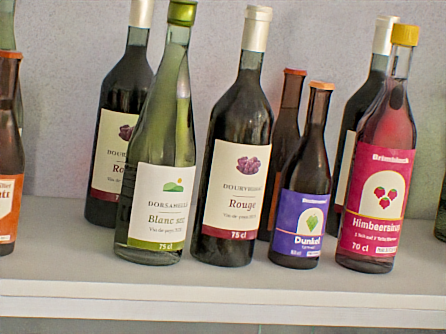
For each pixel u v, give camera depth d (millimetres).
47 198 1614
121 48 1613
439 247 1648
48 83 1594
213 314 1319
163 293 1295
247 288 1326
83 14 1587
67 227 1478
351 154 1591
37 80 1588
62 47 1588
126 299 1284
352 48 1717
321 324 1363
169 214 1346
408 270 1501
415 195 1803
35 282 1248
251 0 1654
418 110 1772
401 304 1390
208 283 1323
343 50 1713
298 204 1412
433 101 1776
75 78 1603
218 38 1652
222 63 1662
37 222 1481
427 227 1764
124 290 1281
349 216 1456
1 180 1286
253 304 1332
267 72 1685
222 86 1670
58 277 1268
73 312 1268
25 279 1245
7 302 1243
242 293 1324
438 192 1814
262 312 1337
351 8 1702
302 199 1410
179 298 1302
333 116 1732
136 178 1343
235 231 1384
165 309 1300
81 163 1633
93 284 1268
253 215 1391
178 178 1340
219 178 1376
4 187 1289
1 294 1240
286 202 1419
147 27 1476
